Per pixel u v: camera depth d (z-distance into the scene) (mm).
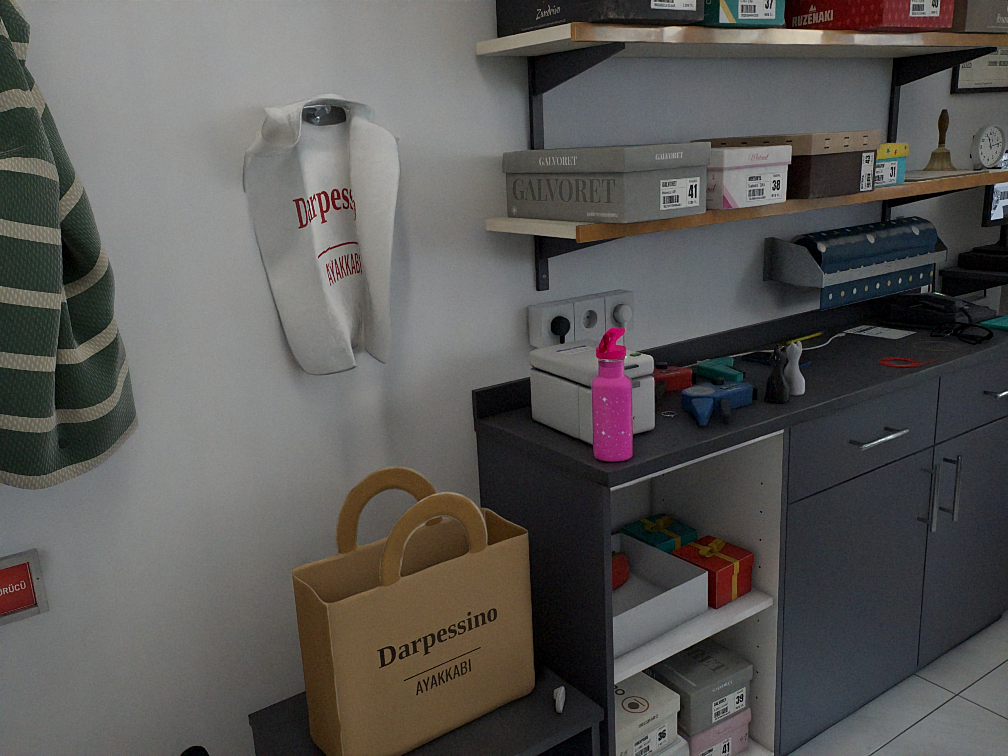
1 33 1146
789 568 1890
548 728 1544
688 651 1999
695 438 1635
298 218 1489
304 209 1476
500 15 1638
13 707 1414
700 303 2154
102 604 1461
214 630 1583
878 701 2313
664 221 1616
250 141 1456
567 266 1891
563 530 1641
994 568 2449
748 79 2100
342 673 1389
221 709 1621
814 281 2179
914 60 2366
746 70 2091
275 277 1515
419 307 1699
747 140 1864
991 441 2301
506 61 1708
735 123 2104
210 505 1534
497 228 1703
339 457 1661
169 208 1403
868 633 2128
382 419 1699
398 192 1627
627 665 1678
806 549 1913
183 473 1496
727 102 2075
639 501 2133
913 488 2123
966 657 2484
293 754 1513
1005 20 2104
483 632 1546
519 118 1750
